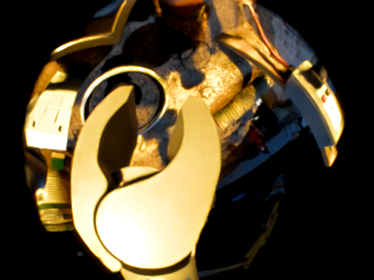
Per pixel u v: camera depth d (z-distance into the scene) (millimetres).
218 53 210
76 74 104
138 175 56
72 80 98
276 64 116
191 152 55
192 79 252
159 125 302
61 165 212
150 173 58
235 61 210
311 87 55
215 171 54
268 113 2751
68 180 273
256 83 205
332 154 55
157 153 343
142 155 347
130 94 73
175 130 88
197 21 127
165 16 98
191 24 132
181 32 147
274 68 120
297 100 92
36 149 65
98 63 123
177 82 257
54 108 61
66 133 74
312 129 84
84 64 102
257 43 170
